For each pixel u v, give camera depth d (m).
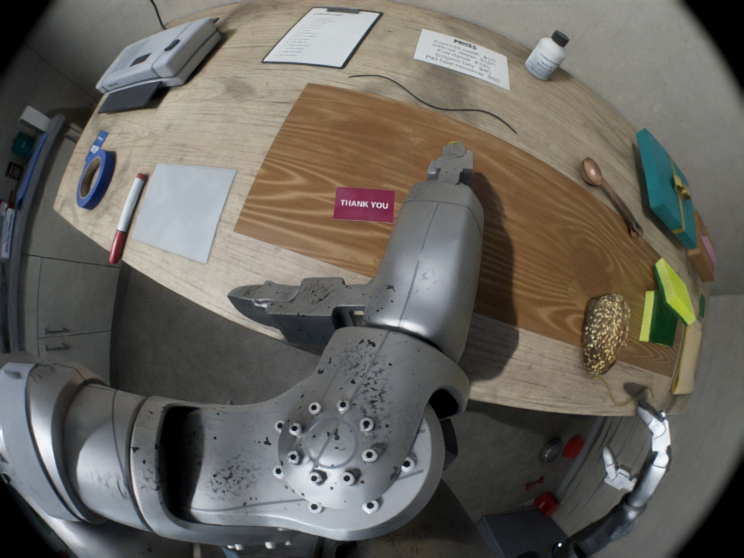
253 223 0.256
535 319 0.250
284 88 0.269
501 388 0.245
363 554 0.115
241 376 1.123
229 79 0.272
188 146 0.264
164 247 0.256
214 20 0.255
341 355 0.075
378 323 0.088
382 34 0.277
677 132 0.174
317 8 0.281
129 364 1.117
